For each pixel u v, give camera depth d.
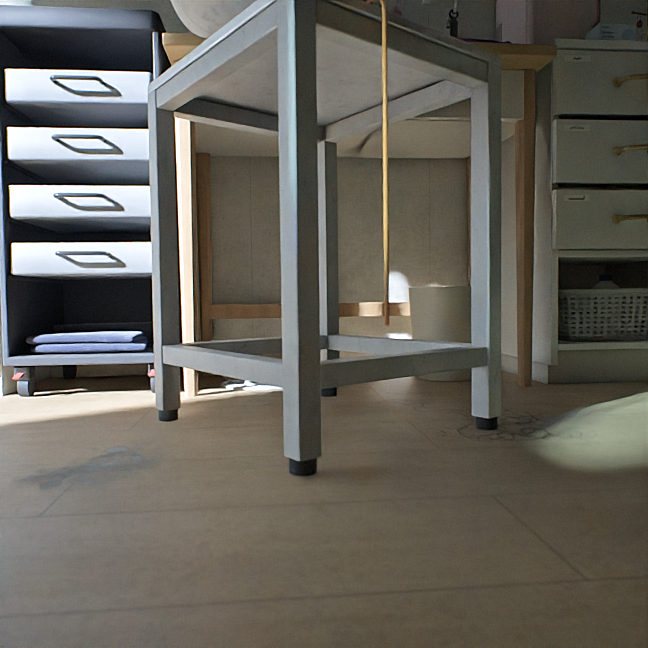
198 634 0.380
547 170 1.375
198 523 0.567
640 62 1.348
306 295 0.700
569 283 1.766
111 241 1.624
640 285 1.613
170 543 0.522
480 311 0.933
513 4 1.575
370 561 0.481
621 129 1.350
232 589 0.438
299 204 0.690
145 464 0.771
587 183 1.359
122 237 1.627
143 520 0.577
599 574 0.454
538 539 0.520
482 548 0.503
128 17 1.265
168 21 1.642
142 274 1.328
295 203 0.688
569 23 1.488
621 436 0.889
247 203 1.683
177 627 0.389
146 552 0.504
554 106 1.341
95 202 1.285
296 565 0.476
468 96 0.967
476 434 0.913
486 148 0.913
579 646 0.362
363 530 0.545
